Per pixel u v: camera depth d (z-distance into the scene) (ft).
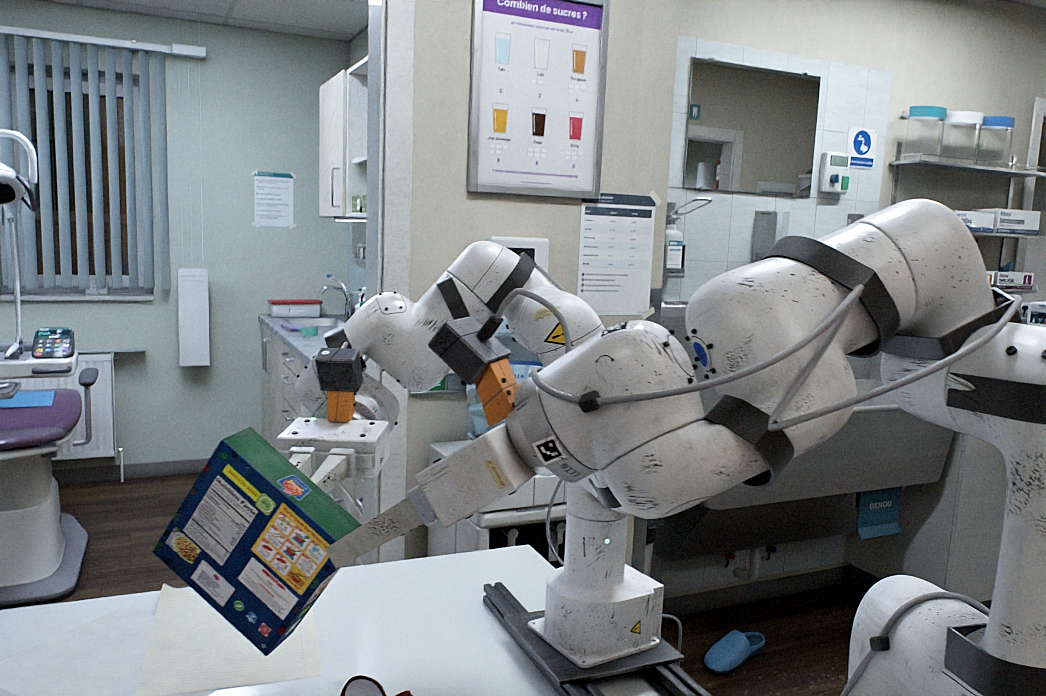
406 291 5.881
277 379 13.505
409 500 1.854
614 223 6.564
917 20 10.481
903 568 10.517
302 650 3.588
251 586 2.136
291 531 2.064
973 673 1.646
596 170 6.369
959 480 9.767
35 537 10.258
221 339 15.086
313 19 13.671
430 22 5.712
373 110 5.796
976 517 9.945
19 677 3.291
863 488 9.116
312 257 15.557
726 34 9.299
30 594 9.875
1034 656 1.555
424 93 5.768
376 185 5.774
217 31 14.296
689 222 9.441
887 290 1.706
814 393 1.622
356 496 8.564
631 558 7.143
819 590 11.196
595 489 3.134
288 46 14.820
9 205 13.111
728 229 9.689
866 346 1.862
